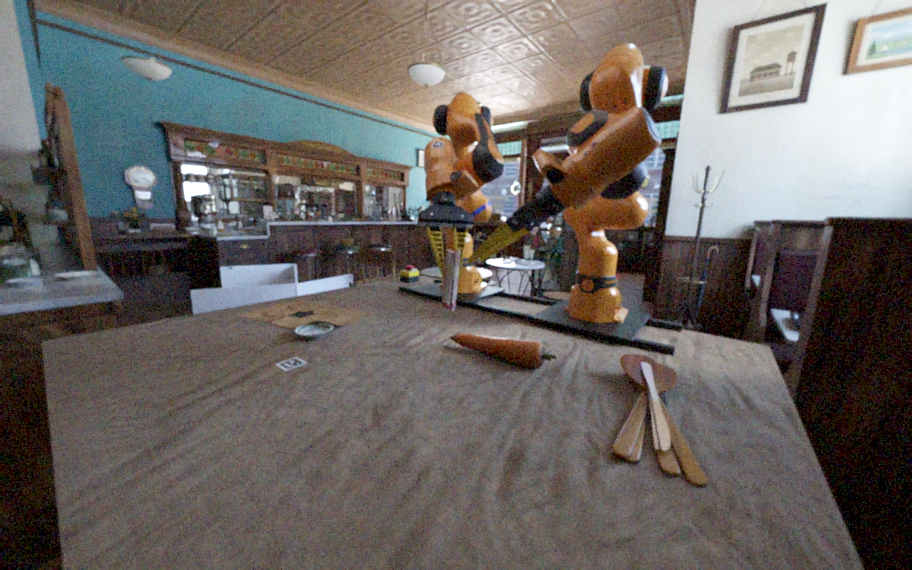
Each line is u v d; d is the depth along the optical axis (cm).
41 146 242.4
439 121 113.8
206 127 555.3
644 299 496.9
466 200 127.0
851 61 273.3
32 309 103.2
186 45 516.0
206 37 502.2
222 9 429.8
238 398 59.0
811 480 43.5
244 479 41.4
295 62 577.4
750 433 52.9
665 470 43.9
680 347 88.0
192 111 538.4
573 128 61.9
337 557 32.3
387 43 504.5
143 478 41.1
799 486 42.5
